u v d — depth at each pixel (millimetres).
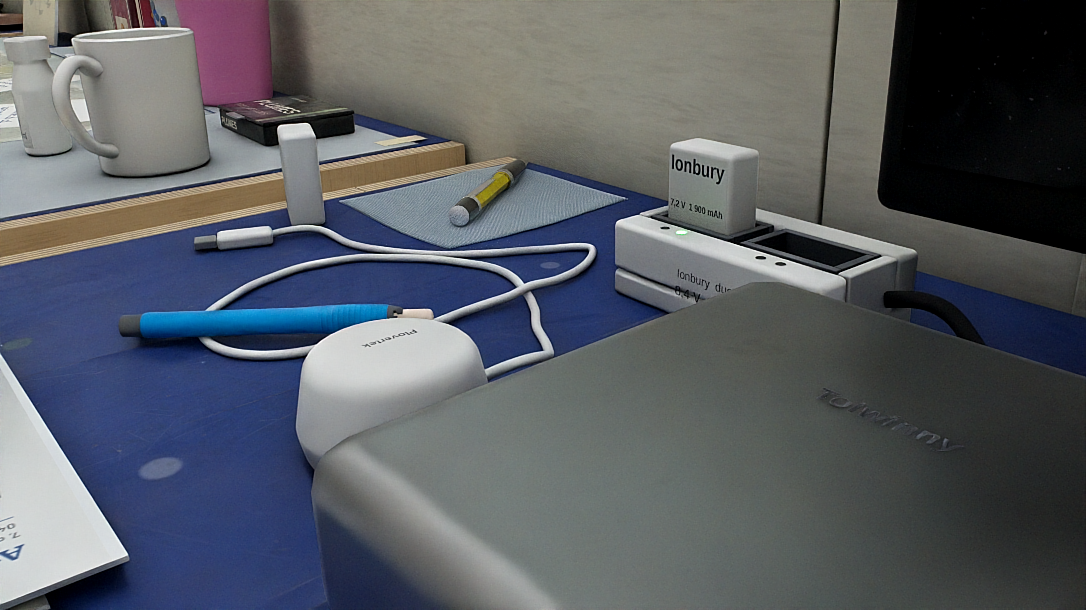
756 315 272
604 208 577
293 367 379
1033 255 420
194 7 911
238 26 924
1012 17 275
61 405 353
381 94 864
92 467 311
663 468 197
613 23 598
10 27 1834
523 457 203
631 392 230
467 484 194
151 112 662
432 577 176
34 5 1638
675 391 230
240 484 299
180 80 670
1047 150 277
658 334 261
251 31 935
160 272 490
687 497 187
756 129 527
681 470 196
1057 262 413
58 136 756
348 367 290
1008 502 183
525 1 663
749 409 220
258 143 779
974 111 291
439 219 563
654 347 254
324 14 916
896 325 263
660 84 578
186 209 639
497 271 471
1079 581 161
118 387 366
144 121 662
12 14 1859
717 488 190
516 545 174
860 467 196
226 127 839
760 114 523
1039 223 286
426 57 786
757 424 213
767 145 524
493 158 744
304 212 549
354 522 197
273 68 1048
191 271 490
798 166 511
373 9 837
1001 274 434
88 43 643
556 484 193
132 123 661
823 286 349
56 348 403
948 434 207
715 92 545
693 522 179
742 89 528
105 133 667
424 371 288
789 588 161
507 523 181
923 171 313
